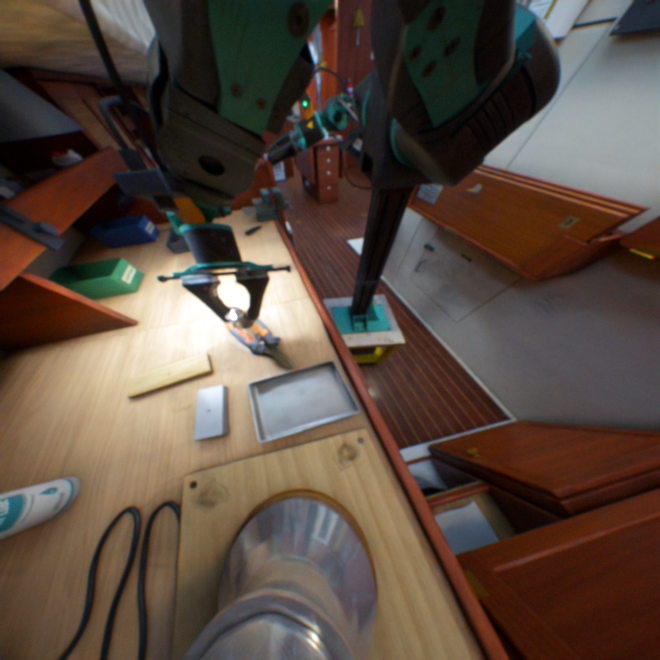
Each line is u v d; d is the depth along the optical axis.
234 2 0.072
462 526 0.518
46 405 0.322
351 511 0.206
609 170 0.469
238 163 0.144
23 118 0.145
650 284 0.473
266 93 0.103
